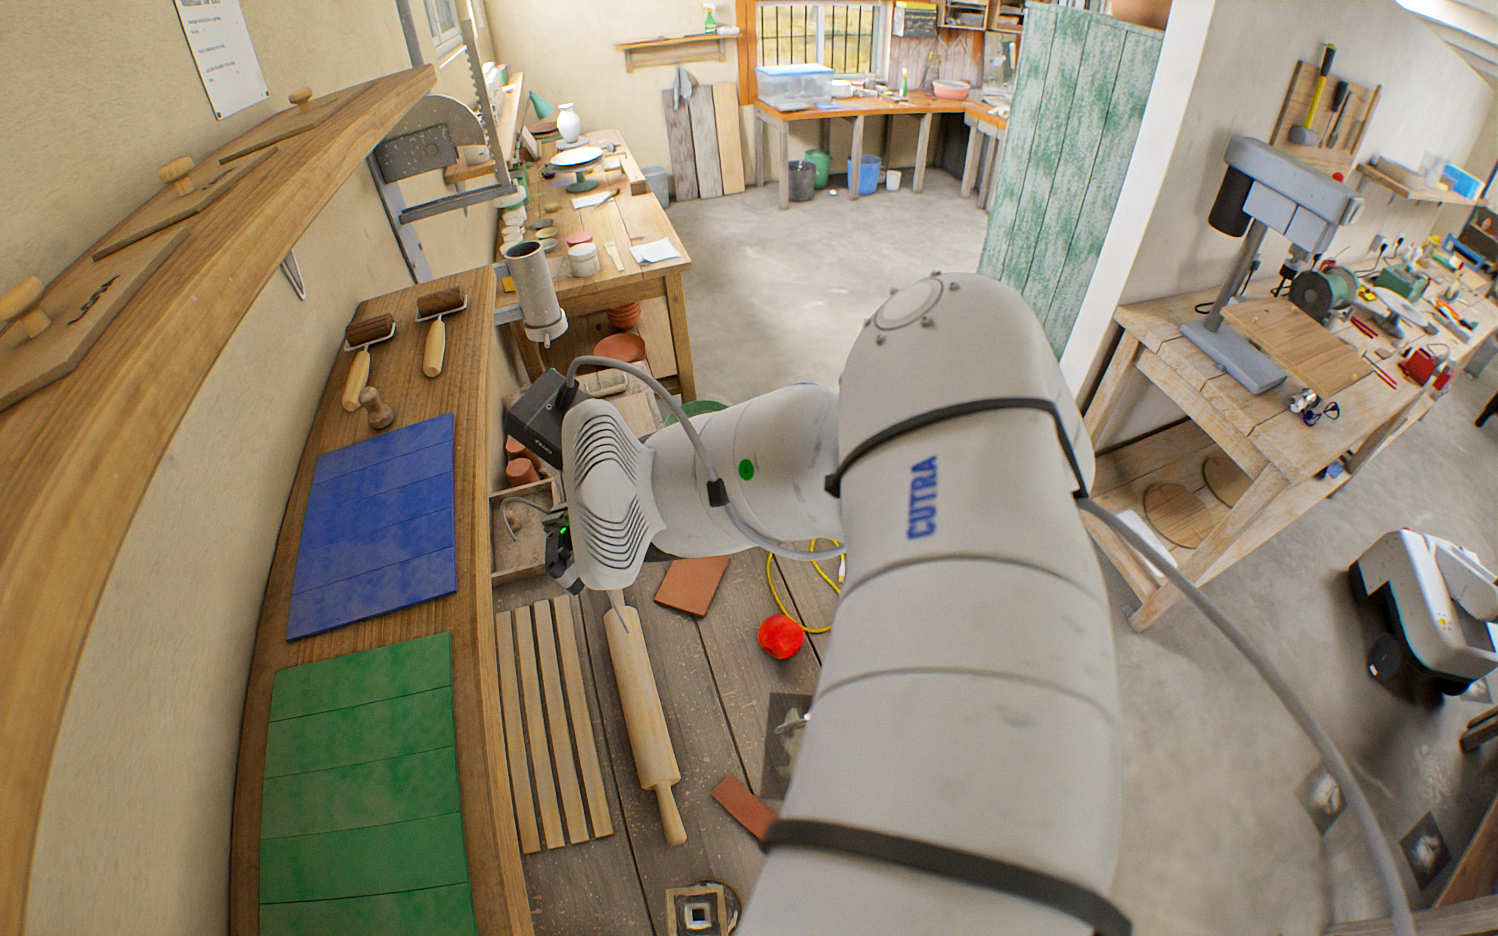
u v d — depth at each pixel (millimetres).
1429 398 2177
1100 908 64
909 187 4289
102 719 190
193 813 230
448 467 481
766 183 4363
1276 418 1084
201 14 338
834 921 67
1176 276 1415
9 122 153
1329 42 919
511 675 816
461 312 677
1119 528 149
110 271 164
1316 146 1172
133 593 245
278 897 228
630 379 1664
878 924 64
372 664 347
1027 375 138
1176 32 924
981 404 134
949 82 3991
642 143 3844
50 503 77
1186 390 1304
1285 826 1114
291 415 501
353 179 751
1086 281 1510
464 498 460
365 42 825
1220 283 1523
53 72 180
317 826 264
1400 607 1298
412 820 276
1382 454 2120
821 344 2781
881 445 151
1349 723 1275
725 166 4063
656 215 2129
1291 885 990
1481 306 1653
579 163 2259
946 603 104
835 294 3109
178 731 246
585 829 656
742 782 711
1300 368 947
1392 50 973
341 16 707
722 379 2614
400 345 634
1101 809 75
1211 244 1365
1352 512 1886
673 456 265
